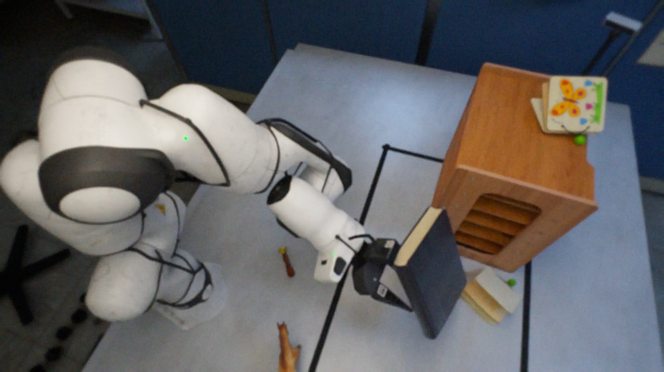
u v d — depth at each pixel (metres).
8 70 2.681
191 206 1.089
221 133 0.408
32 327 1.646
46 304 1.702
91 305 0.562
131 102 0.380
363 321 0.884
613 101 1.518
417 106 1.273
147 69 2.621
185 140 0.389
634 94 1.464
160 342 0.877
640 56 1.334
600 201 1.037
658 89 1.415
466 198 0.737
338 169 0.664
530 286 0.913
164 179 0.382
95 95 0.354
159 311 0.863
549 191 0.630
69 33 2.910
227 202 1.088
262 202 1.083
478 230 0.866
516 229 0.801
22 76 2.636
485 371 0.814
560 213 0.662
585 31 1.323
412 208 1.050
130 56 2.713
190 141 0.391
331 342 0.861
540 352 0.830
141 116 0.379
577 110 0.695
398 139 1.195
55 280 1.765
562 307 0.882
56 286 1.748
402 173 1.119
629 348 0.827
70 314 1.671
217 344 0.869
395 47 1.638
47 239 1.891
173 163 0.404
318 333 0.873
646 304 0.878
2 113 2.430
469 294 0.875
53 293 1.730
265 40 1.850
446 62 1.619
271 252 0.993
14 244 1.813
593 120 0.693
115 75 0.386
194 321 0.876
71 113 0.338
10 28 2.984
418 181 1.101
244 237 1.022
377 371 0.823
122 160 0.335
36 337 1.621
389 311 0.894
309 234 0.597
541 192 0.636
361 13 1.550
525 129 0.734
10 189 0.382
